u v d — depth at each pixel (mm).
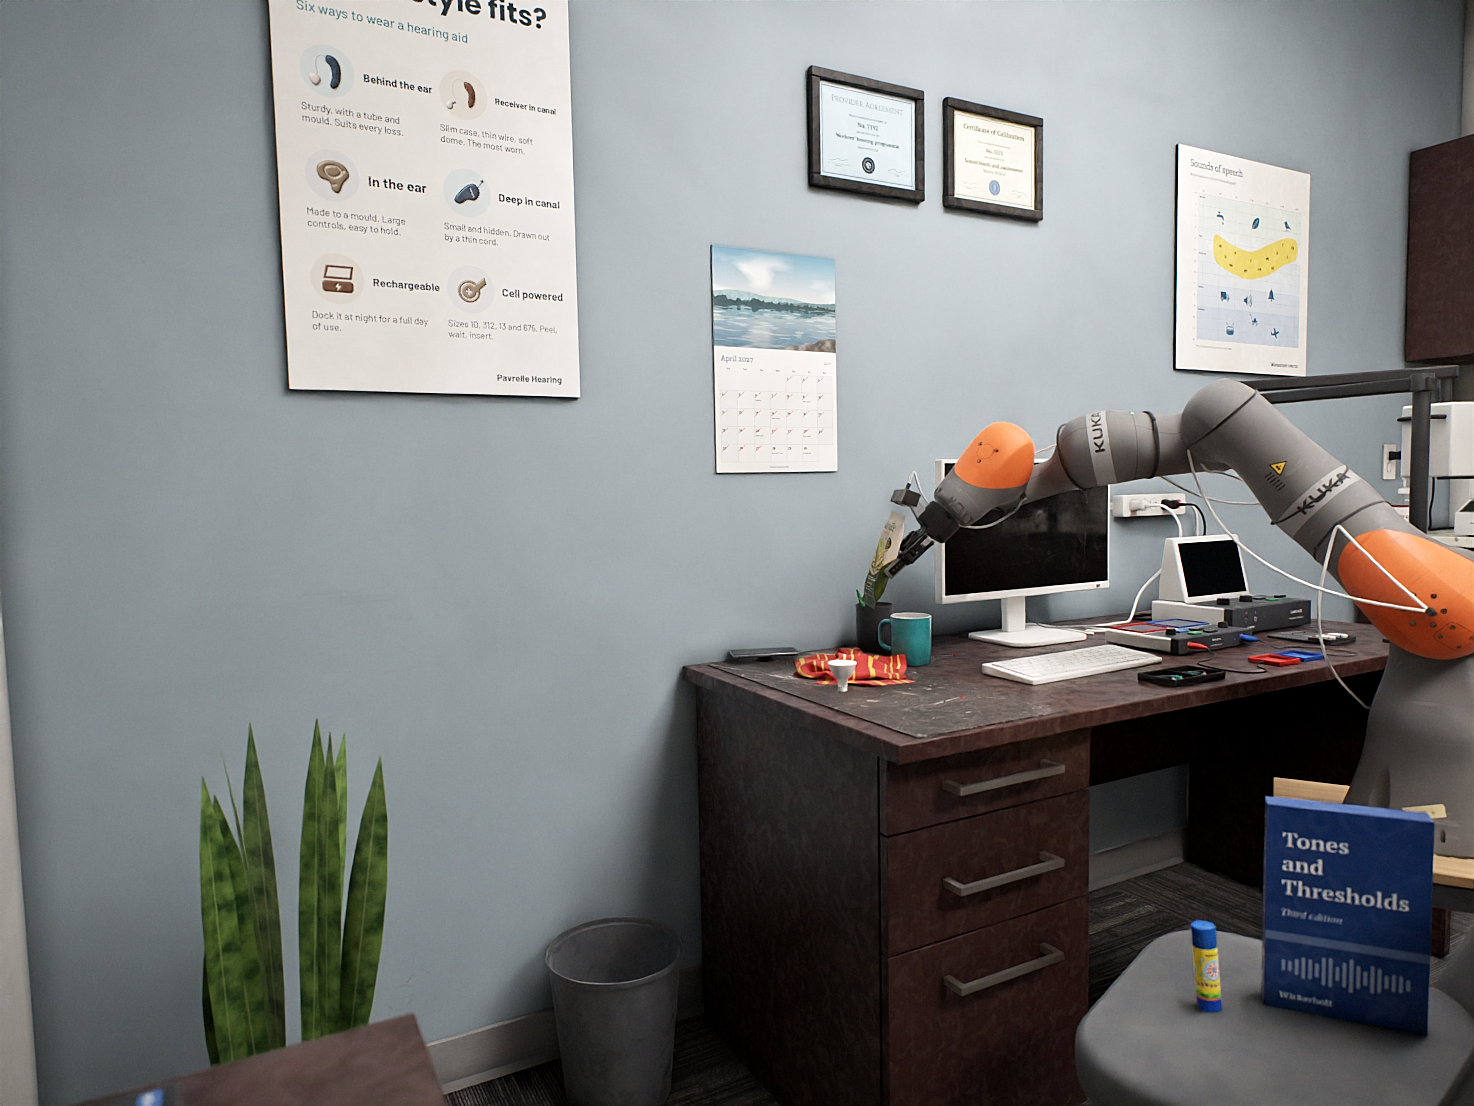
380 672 1632
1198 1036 1057
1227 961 1220
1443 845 1358
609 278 1793
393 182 1590
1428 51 3085
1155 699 1533
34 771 1406
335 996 1285
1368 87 2936
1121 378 2475
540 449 1746
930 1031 1405
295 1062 692
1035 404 2334
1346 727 2264
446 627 1682
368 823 1290
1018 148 2254
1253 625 2138
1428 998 1042
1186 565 2254
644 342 1833
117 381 1430
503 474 1716
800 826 1554
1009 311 2277
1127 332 2477
